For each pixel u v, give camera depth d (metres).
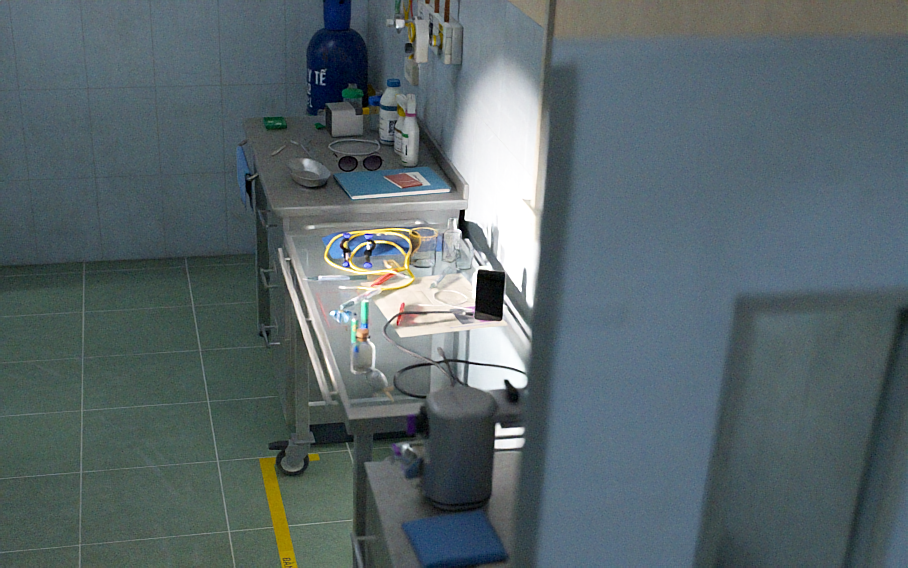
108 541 3.821
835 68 1.194
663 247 1.248
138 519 3.926
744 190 1.236
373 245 3.590
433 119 4.397
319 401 4.257
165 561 3.743
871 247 1.290
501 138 3.614
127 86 5.334
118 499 4.018
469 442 2.419
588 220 1.221
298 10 5.337
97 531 3.864
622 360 1.299
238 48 5.357
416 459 2.479
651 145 1.197
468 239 3.865
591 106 1.169
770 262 1.277
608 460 1.353
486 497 2.498
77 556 3.751
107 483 4.096
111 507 3.978
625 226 1.231
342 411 2.945
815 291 1.302
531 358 1.276
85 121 5.364
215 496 4.050
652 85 1.170
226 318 5.185
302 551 3.808
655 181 1.215
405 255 3.673
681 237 1.247
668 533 1.412
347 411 2.896
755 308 1.295
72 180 5.466
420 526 2.423
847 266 1.295
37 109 5.301
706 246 1.256
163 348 4.935
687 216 1.238
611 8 2.742
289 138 4.500
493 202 3.743
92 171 5.466
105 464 4.194
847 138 1.229
